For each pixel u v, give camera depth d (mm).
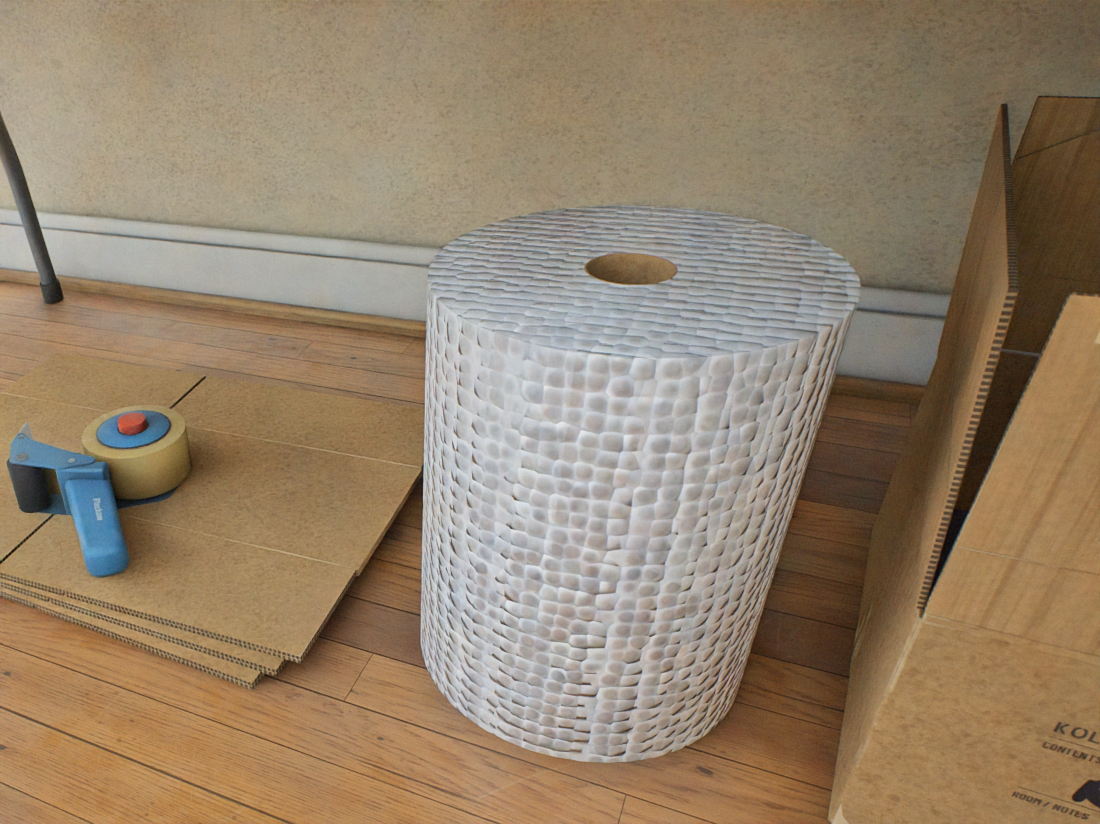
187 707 704
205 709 701
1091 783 474
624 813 595
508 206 1073
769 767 614
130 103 1237
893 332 941
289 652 709
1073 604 430
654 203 996
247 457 946
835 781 591
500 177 1059
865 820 560
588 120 982
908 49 825
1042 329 660
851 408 963
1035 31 779
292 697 703
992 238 482
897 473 739
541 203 1053
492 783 623
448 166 1080
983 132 832
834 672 675
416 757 647
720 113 921
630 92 948
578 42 946
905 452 727
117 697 720
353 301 1225
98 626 778
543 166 1030
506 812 604
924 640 479
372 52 1049
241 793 635
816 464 888
